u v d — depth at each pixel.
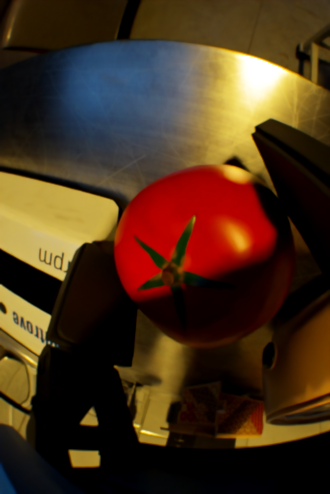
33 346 0.098
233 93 0.060
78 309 0.054
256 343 0.159
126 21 0.479
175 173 0.055
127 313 0.072
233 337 0.054
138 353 0.222
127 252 0.057
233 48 0.535
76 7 0.168
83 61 0.055
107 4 0.228
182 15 0.450
